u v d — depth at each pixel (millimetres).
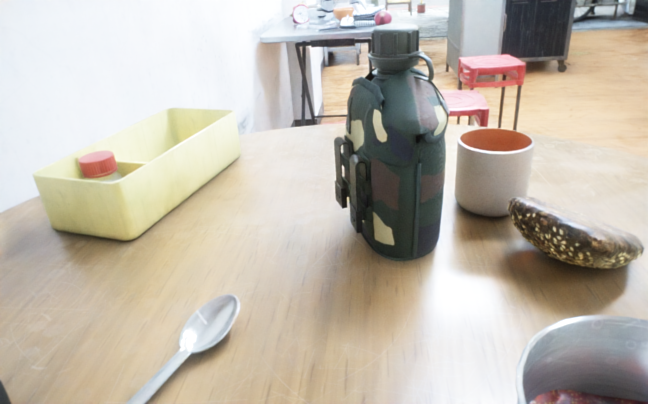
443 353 353
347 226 528
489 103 3462
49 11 799
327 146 757
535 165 639
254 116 2135
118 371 359
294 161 710
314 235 516
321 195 602
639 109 3118
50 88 798
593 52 4770
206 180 652
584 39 5419
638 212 513
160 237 534
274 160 719
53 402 336
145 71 1129
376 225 453
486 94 3678
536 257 452
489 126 3021
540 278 424
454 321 382
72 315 422
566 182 588
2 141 693
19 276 483
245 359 361
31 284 469
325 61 4986
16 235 562
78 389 346
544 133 2845
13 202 711
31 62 755
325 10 2232
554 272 430
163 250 509
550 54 4048
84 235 550
